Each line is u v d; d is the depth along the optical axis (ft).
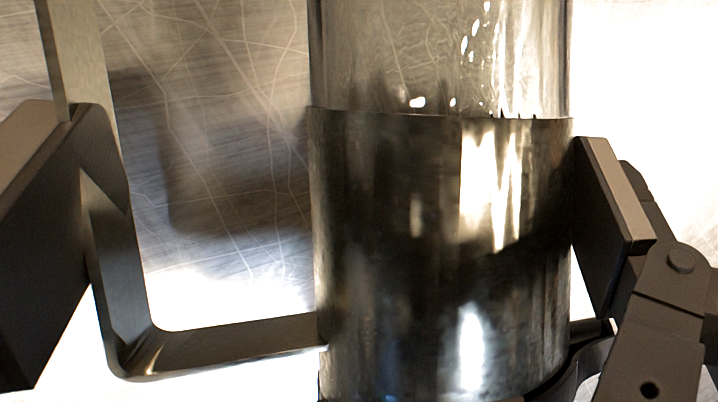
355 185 0.288
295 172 0.387
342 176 0.290
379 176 0.286
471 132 0.294
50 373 0.334
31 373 0.215
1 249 0.197
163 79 0.340
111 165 0.275
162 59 0.338
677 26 0.549
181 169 0.352
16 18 0.302
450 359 0.308
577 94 0.500
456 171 0.293
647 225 0.325
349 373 0.307
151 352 0.291
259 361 0.296
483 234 0.306
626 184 0.353
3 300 0.198
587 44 0.497
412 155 0.285
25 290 0.210
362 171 0.286
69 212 0.239
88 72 0.265
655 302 0.270
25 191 0.209
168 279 0.358
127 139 0.336
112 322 0.262
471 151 0.295
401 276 0.294
